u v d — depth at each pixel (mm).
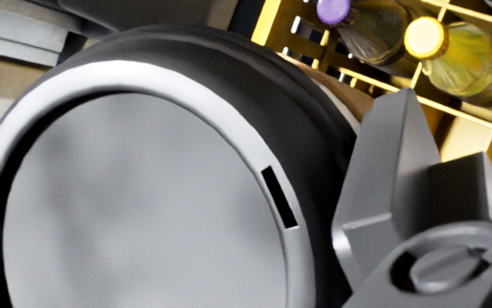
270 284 91
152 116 96
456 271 60
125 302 101
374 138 87
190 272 96
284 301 91
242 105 89
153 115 95
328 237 87
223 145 92
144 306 100
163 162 96
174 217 96
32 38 1401
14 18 1352
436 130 829
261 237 91
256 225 91
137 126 97
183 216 95
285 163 87
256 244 91
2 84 564
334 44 771
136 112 97
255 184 90
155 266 98
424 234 66
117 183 99
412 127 92
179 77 91
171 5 871
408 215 74
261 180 88
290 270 87
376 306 59
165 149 95
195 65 92
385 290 60
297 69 100
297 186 86
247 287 93
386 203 69
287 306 88
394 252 66
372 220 68
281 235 87
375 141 86
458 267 60
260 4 893
